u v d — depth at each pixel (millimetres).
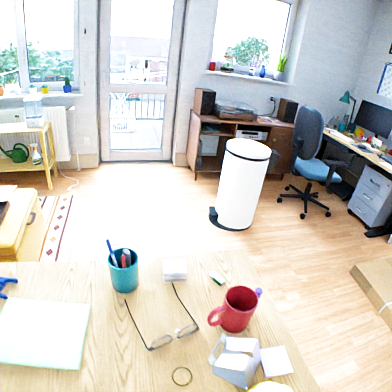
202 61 2461
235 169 1876
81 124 2529
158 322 592
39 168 2202
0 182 2354
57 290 622
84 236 1868
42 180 2480
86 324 546
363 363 1189
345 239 2204
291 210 2530
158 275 722
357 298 1607
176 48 2442
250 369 457
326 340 1321
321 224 2375
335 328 1394
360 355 1233
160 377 476
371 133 2853
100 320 572
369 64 2714
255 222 2284
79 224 1976
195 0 2090
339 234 2263
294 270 1813
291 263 1875
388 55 2428
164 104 2795
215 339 569
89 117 2511
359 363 1190
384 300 1470
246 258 821
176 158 3022
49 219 1967
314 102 3014
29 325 512
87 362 478
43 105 2305
